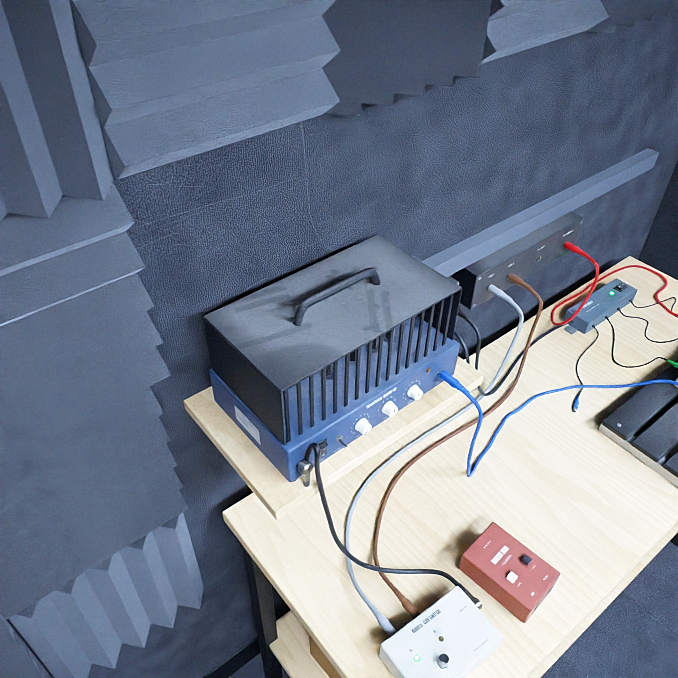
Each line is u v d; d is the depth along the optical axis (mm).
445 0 818
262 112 725
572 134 1253
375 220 1010
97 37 565
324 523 1075
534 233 1304
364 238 1017
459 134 1028
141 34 583
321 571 1011
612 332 1444
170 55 642
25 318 702
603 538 1059
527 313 1582
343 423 839
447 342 941
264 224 865
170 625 1210
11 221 633
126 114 634
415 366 903
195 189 764
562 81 1132
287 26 711
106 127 645
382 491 1123
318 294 812
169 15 600
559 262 1539
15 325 696
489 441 1208
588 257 1324
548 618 959
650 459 1157
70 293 683
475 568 971
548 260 1354
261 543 1046
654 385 1275
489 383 1321
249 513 1087
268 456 853
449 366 957
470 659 870
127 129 654
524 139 1155
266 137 789
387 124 911
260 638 1426
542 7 975
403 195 1021
